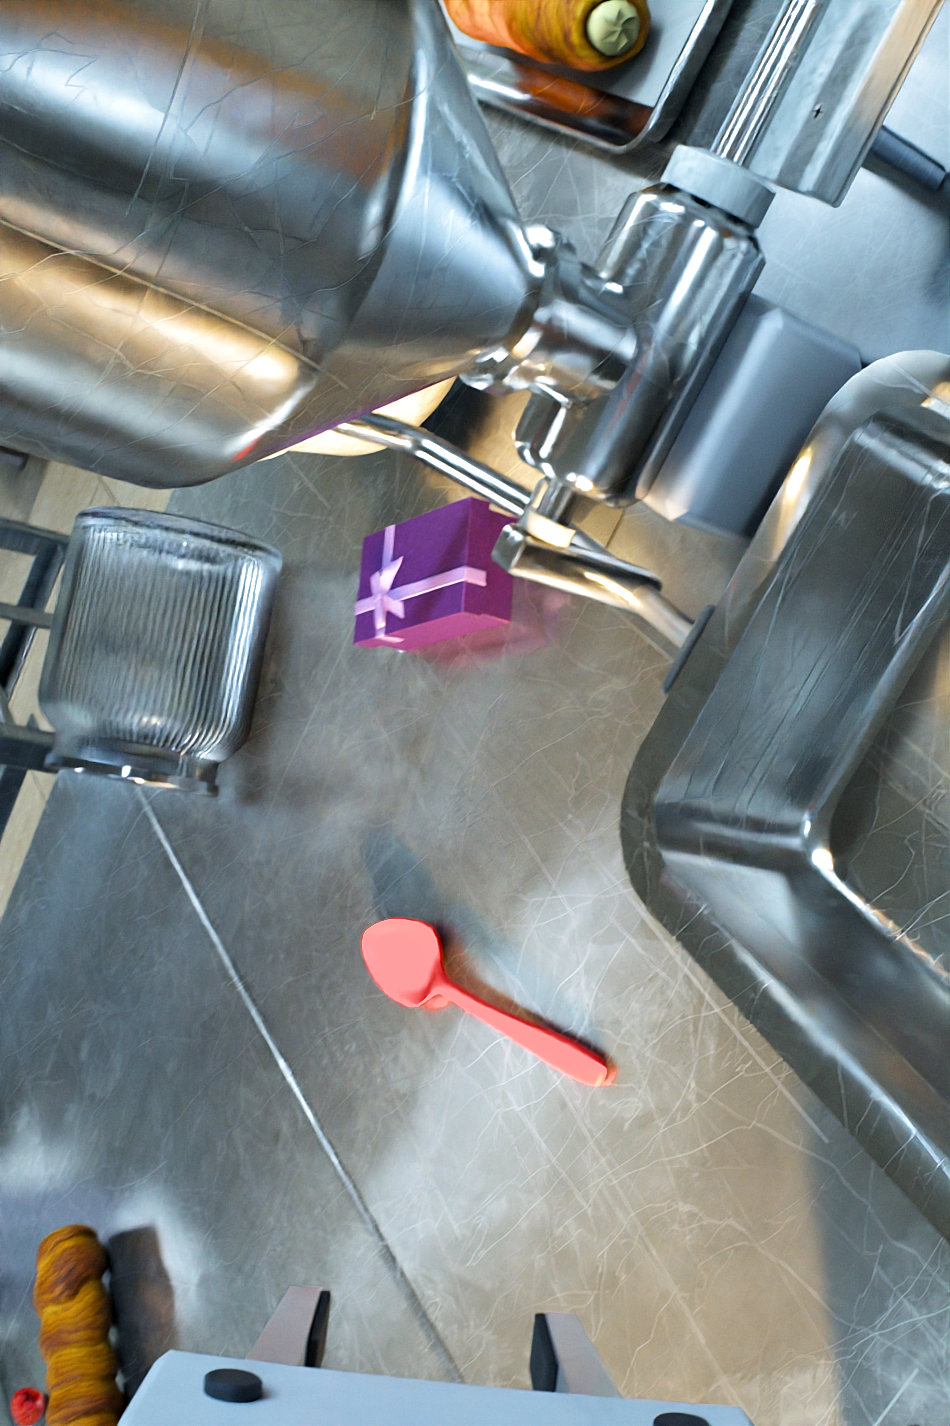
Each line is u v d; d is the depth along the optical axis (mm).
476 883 617
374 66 322
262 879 755
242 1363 159
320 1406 148
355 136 321
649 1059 520
